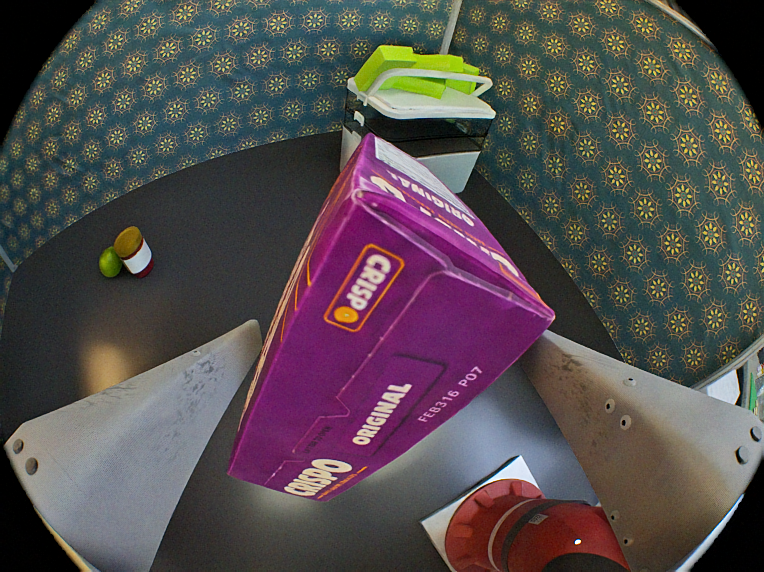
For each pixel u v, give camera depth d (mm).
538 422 500
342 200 58
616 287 602
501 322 70
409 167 141
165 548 247
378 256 59
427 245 59
